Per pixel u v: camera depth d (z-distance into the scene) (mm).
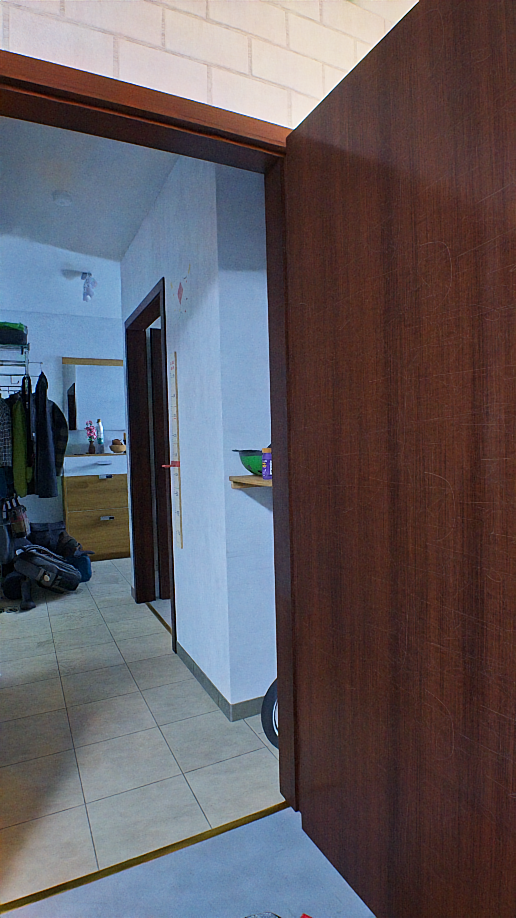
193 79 1261
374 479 1075
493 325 800
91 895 1208
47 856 1332
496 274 790
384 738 1079
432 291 908
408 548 994
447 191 865
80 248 3351
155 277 2755
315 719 1323
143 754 1797
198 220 2096
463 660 882
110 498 4908
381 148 1004
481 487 835
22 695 2246
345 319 1137
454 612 897
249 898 1195
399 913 1052
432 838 961
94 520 4845
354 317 1109
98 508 4859
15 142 2134
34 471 4141
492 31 764
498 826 824
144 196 2671
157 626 3098
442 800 935
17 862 1310
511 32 736
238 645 2009
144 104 1195
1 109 1150
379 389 1048
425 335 929
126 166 2369
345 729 1205
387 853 1082
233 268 1951
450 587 903
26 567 3606
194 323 2197
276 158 1408
